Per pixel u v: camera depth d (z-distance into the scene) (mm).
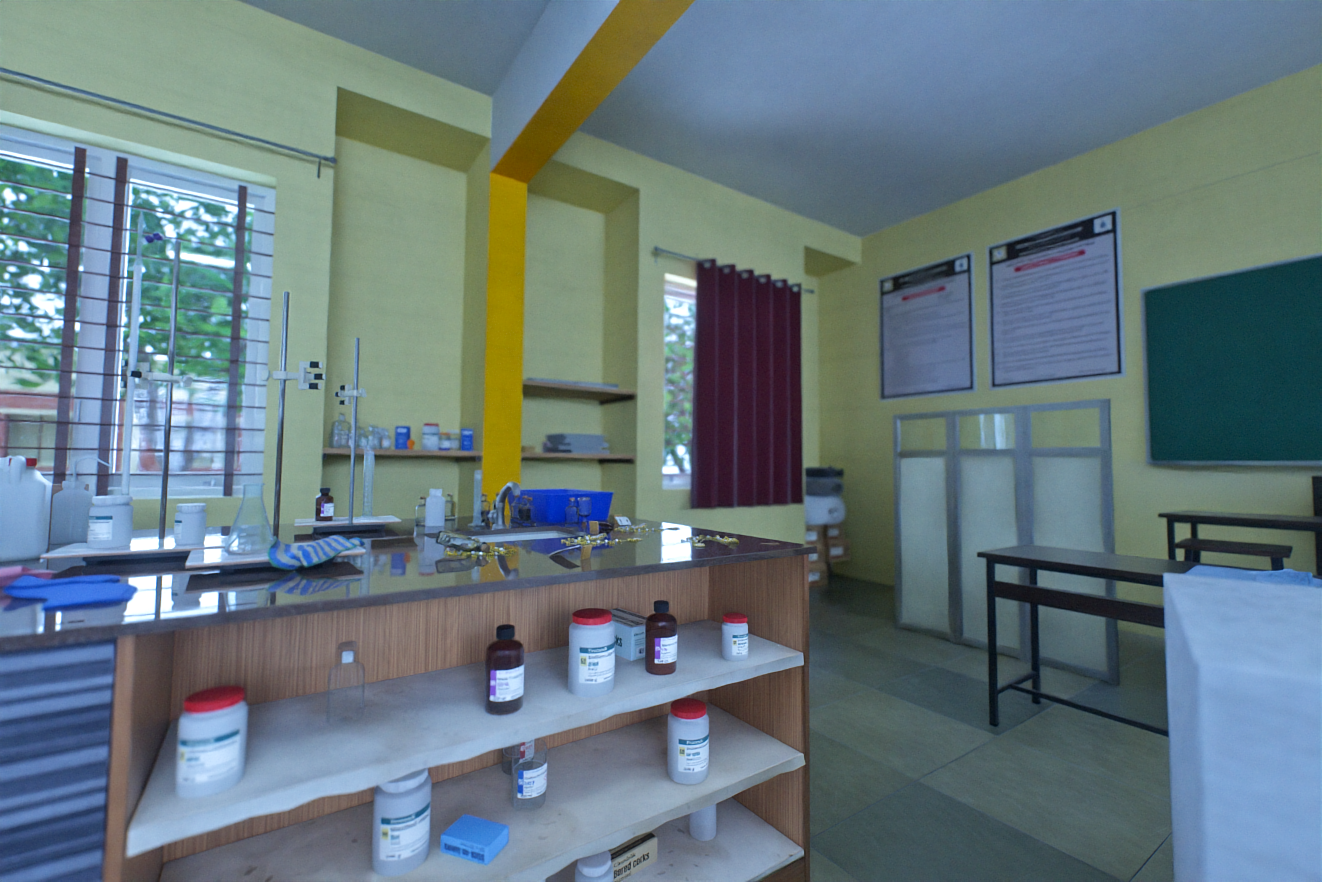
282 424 1312
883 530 5487
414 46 3209
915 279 5295
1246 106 3519
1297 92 3344
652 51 3230
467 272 3970
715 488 4399
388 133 3597
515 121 3255
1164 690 2862
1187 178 3737
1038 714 2567
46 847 724
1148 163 3908
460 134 3601
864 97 3613
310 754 977
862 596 4887
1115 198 4056
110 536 1221
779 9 2924
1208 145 3658
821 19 2987
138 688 808
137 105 2585
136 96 2665
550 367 4405
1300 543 3268
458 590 1014
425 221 3915
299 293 3007
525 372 4287
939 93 3567
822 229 5488
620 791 1341
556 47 2795
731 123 3900
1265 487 3391
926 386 5166
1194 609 761
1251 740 534
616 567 1206
